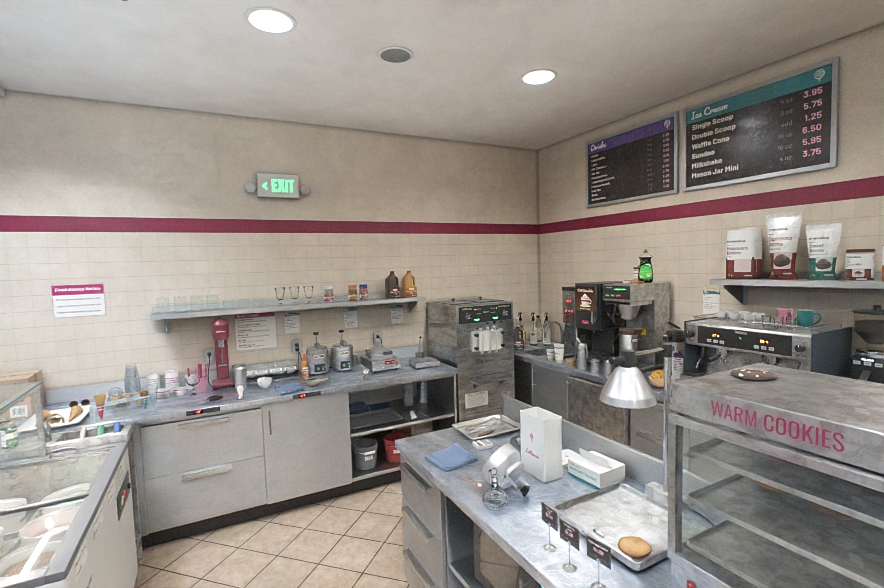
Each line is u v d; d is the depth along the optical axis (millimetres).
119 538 2168
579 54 2714
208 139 3531
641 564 1273
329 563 2722
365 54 2633
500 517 1581
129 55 2552
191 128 3474
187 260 3503
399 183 4289
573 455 2027
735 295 3119
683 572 1148
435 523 1986
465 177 4620
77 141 3155
